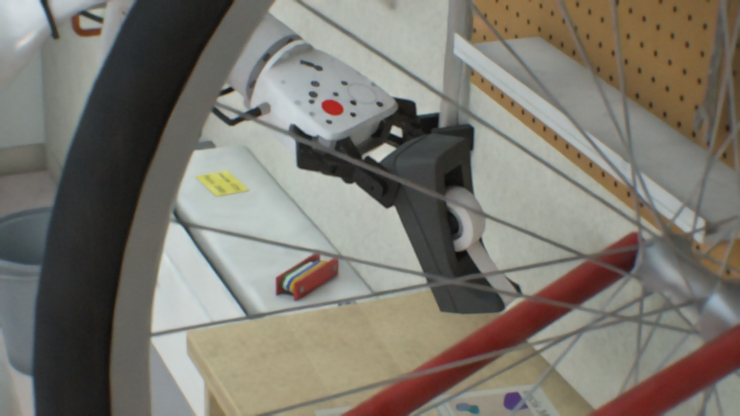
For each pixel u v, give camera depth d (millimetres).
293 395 1948
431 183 1539
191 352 2062
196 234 2702
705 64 1591
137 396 823
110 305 796
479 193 2140
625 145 857
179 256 2702
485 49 1840
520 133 2013
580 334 949
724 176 1557
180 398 2808
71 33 4128
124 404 821
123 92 756
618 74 1739
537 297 873
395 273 2432
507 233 2082
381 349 2044
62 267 779
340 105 1596
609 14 1739
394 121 1617
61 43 4247
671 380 875
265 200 2773
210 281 2559
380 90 1633
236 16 765
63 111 4335
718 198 1514
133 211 786
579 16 1796
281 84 1600
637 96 1711
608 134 1638
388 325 2097
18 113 4527
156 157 777
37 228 3752
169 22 749
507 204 2071
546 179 1969
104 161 763
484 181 2122
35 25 1530
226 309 2502
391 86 2352
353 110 1598
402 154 1553
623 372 1865
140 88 755
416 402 948
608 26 1744
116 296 797
